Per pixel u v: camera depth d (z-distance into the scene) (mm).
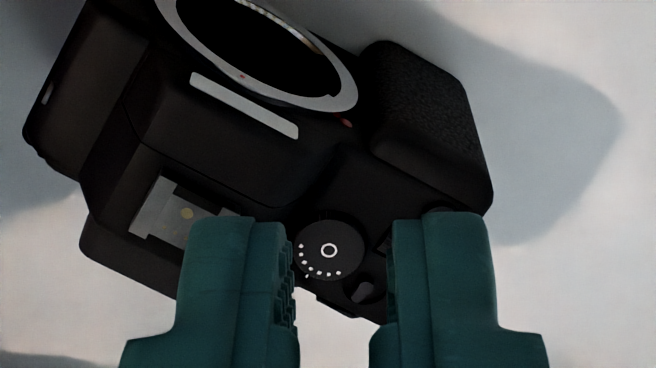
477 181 305
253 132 276
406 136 299
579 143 376
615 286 403
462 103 343
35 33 356
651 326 412
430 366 106
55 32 356
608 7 354
